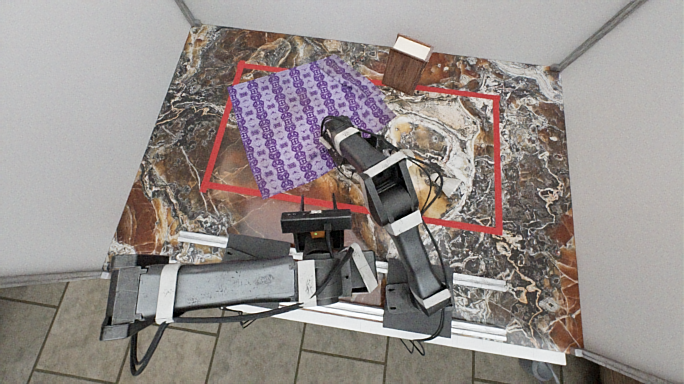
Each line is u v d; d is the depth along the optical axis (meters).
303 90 0.886
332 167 0.814
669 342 0.515
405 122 0.856
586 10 0.714
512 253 0.748
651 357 0.540
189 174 0.809
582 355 0.665
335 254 0.389
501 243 0.755
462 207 0.782
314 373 1.288
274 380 1.281
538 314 0.706
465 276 0.702
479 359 1.305
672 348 0.510
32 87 0.523
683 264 0.512
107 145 0.700
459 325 0.671
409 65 0.765
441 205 0.784
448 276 0.697
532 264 0.740
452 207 0.782
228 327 1.341
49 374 1.287
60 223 0.612
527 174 0.809
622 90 0.682
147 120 0.820
